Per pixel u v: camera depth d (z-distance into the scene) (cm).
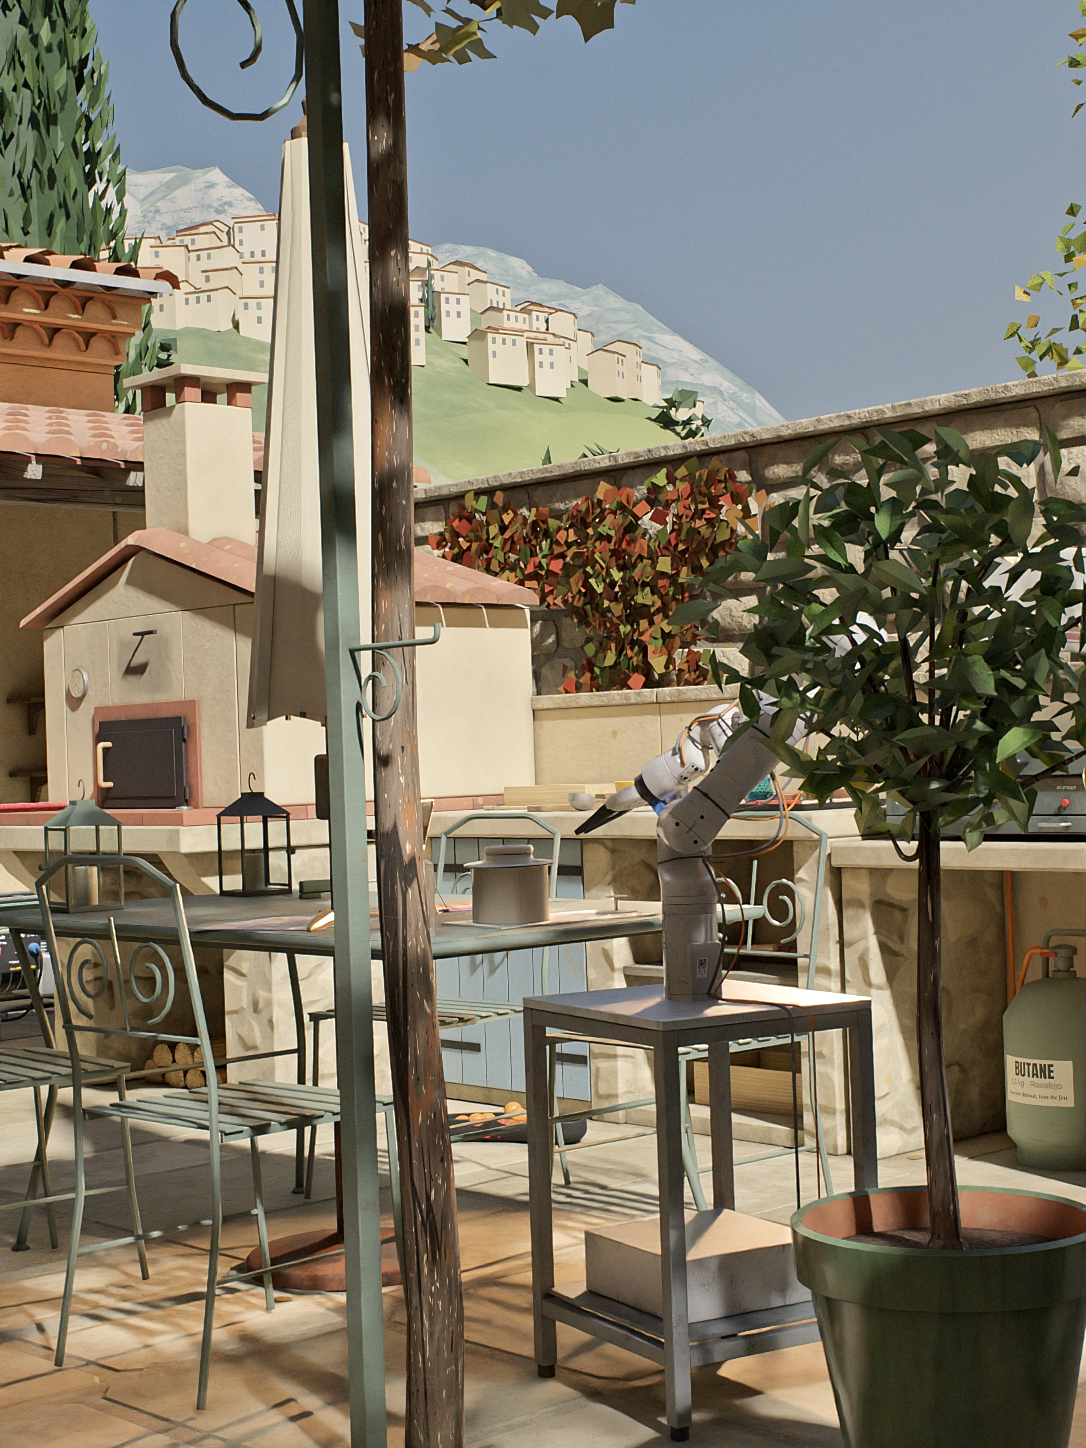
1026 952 580.6
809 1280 271.6
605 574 871.9
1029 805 272.1
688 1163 428.9
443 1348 320.9
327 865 661.1
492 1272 441.6
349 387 322.7
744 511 818.1
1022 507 252.9
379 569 327.0
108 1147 602.7
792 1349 378.2
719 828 355.4
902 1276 260.2
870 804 286.2
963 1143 564.5
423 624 690.0
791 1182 522.0
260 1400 359.2
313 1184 539.5
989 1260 258.2
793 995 358.0
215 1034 729.2
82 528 1054.9
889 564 251.5
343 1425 344.1
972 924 575.2
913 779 273.8
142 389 710.2
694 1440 330.7
